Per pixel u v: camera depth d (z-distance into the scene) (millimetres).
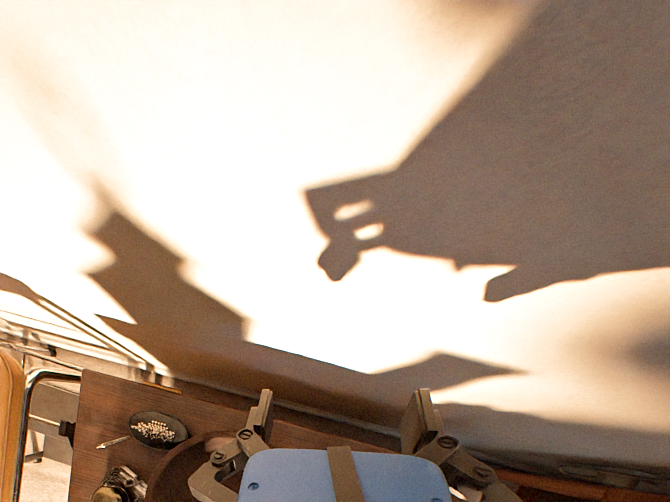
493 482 146
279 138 114
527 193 110
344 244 162
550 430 435
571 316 172
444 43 78
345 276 191
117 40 96
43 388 782
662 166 91
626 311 156
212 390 991
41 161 161
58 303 462
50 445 1032
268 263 200
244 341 398
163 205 170
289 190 137
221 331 381
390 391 457
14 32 102
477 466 148
